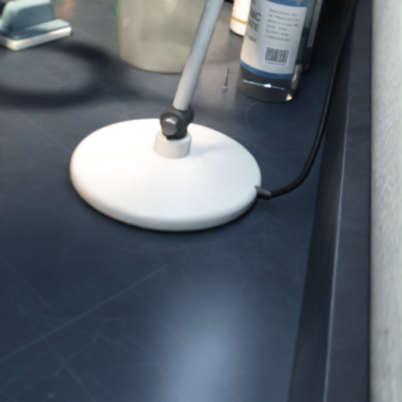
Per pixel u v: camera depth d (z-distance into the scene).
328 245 0.409
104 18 1.034
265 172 0.716
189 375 0.460
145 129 0.704
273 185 0.695
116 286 0.522
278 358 0.488
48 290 0.505
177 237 0.590
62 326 0.477
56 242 0.555
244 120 0.815
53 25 0.923
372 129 0.499
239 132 0.785
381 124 0.451
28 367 0.442
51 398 0.424
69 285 0.514
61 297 0.502
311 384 0.326
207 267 0.562
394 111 0.401
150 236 0.584
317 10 0.944
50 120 0.729
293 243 0.614
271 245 0.605
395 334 0.257
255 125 0.808
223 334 0.499
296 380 0.421
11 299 0.491
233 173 0.660
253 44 0.850
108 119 0.754
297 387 0.402
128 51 0.937
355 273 0.345
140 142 0.672
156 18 1.077
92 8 1.063
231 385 0.459
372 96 0.555
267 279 0.563
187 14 1.122
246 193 0.638
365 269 0.349
